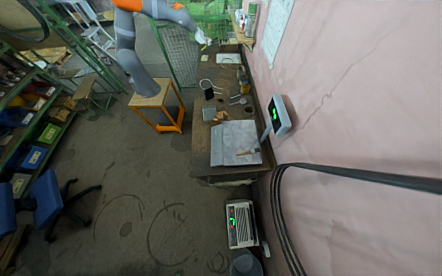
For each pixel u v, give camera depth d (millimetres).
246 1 1088
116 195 1427
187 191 1467
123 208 1364
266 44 735
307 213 469
